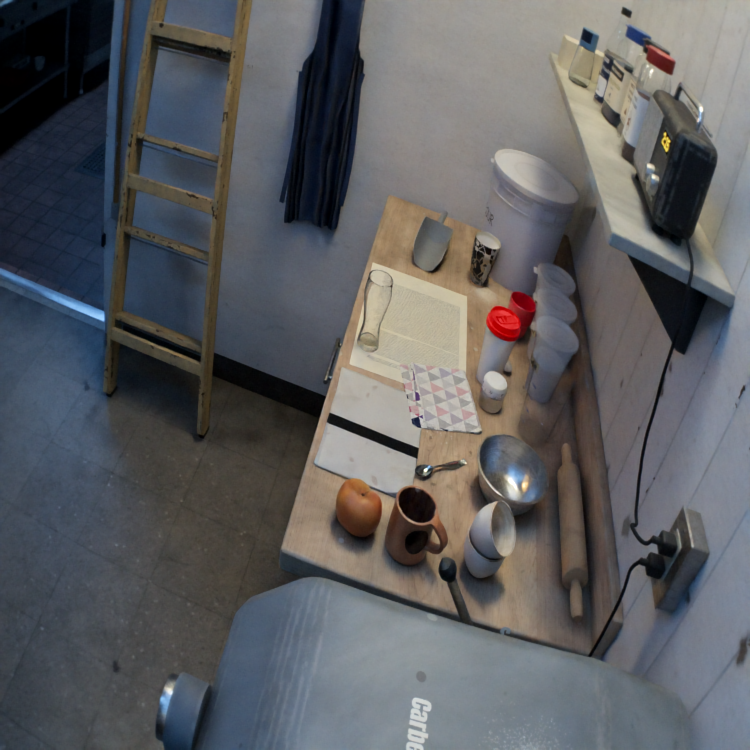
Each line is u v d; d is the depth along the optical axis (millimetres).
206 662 1888
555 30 1892
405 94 2089
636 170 1116
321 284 2476
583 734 652
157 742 1659
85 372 2569
